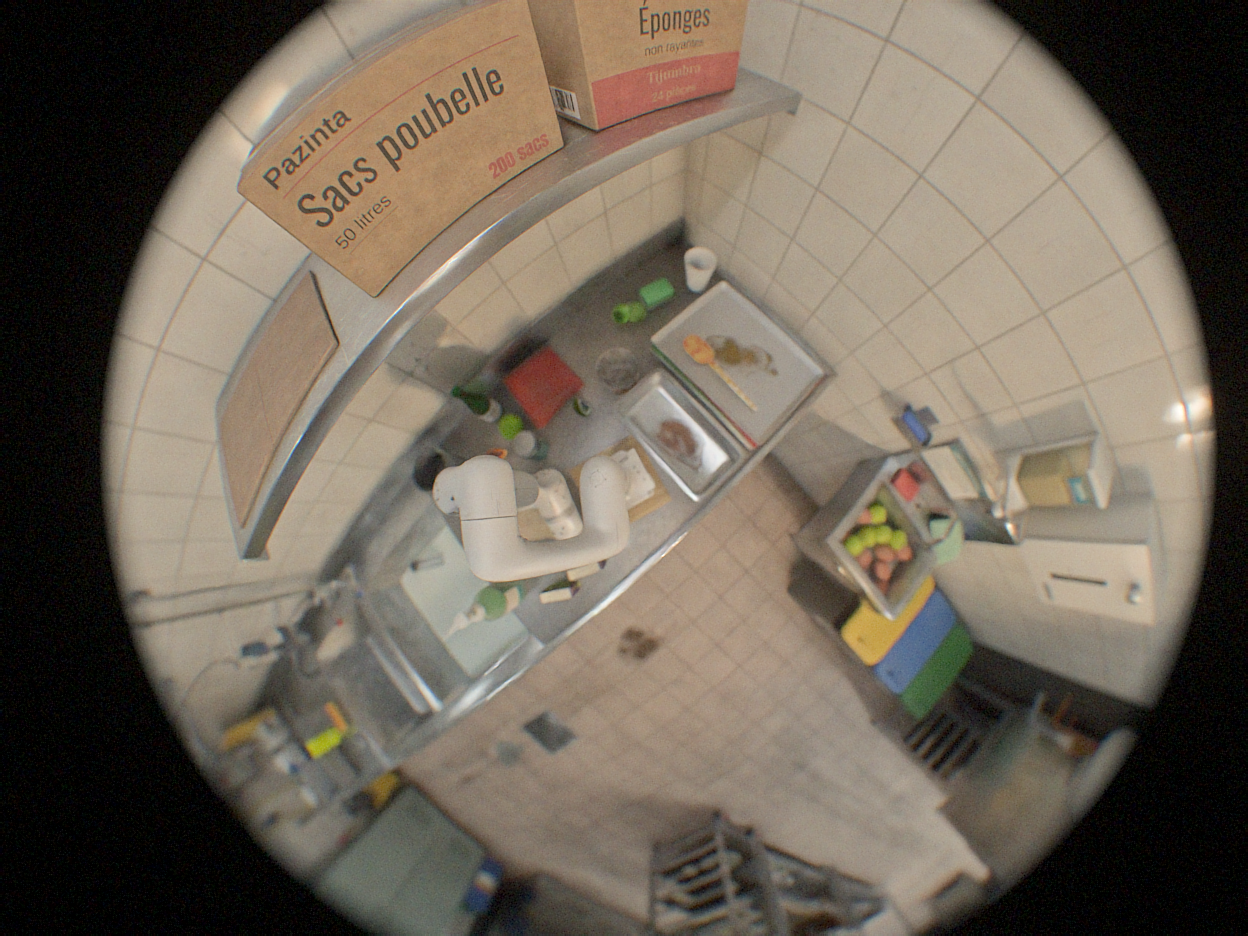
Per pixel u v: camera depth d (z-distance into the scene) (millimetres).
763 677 1508
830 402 944
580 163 228
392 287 210
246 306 186
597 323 847
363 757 615
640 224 726
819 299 675
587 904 1060
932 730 1127
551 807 1338
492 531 345
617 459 702
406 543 798
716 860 953
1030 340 293
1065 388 268
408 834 894
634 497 690
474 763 1385
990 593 714
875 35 148
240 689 429
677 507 772
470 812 1291
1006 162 162
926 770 853
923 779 1285
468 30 82
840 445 1065
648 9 123
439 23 71
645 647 1545
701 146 541
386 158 125
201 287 114
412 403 619
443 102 121
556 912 849
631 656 1536
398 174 143
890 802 1267
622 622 1567
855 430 928
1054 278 203
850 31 162
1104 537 218
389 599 812
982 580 729
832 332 722
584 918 894
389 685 892
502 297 609
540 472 609
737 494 1667
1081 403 248
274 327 204
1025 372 331
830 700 1468
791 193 497
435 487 386
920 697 873
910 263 412
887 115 241
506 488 374
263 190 68
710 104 249
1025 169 147
